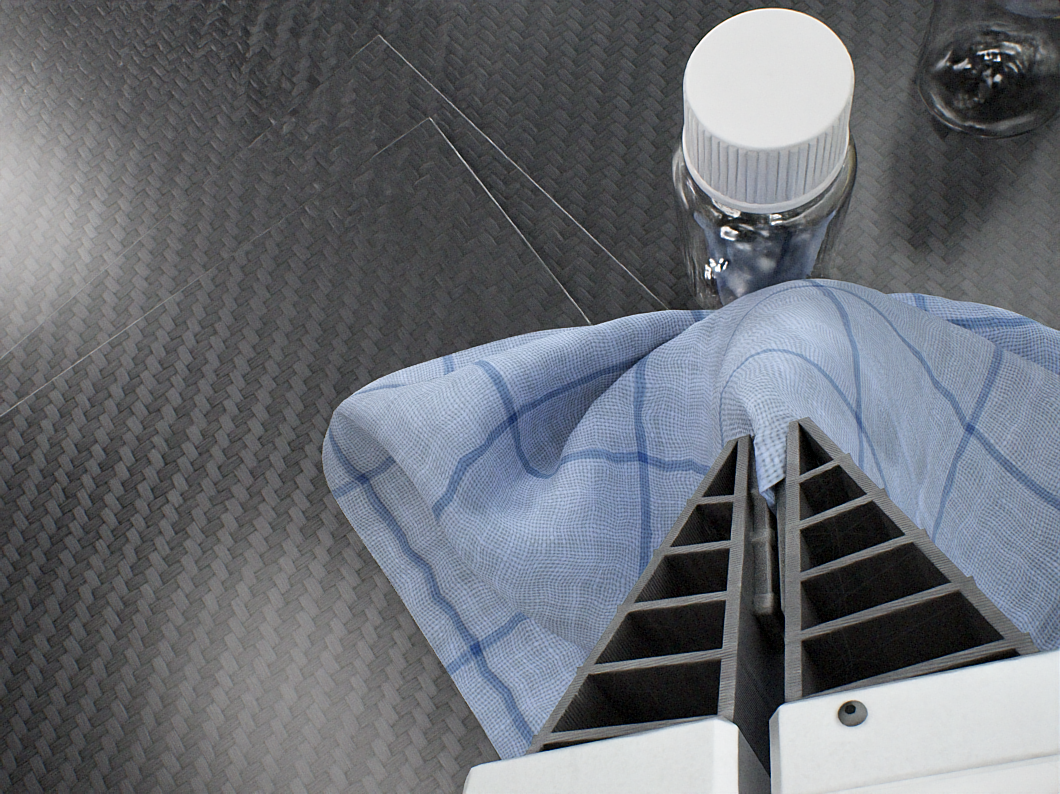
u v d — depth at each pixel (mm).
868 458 177
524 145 311
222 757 265
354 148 316
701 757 98
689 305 289
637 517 252
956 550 229
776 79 204
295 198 314
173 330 302
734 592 119
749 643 115
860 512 122
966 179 286
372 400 259
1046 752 83
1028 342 260
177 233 318
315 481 282
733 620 115
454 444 242
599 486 249
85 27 350
